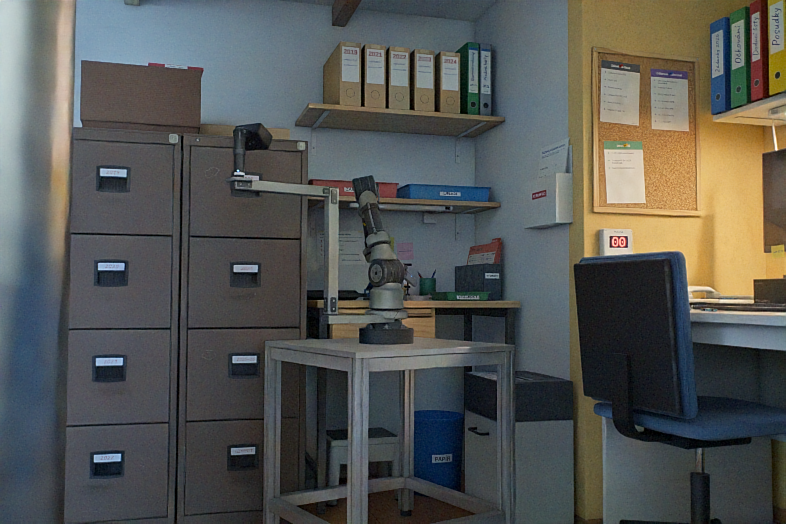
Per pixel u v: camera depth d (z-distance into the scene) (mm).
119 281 2456
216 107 3179
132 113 2501
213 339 2504
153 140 2481
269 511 2385
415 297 2850
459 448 3002
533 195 2759
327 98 3199
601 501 2515
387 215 3362
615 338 2128
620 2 2614
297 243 2596
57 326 127
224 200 2534
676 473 2532
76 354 2390
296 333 2580
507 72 3153
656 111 2622
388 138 3379
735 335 1941
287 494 2440
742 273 2705
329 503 2810
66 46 130
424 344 2299
